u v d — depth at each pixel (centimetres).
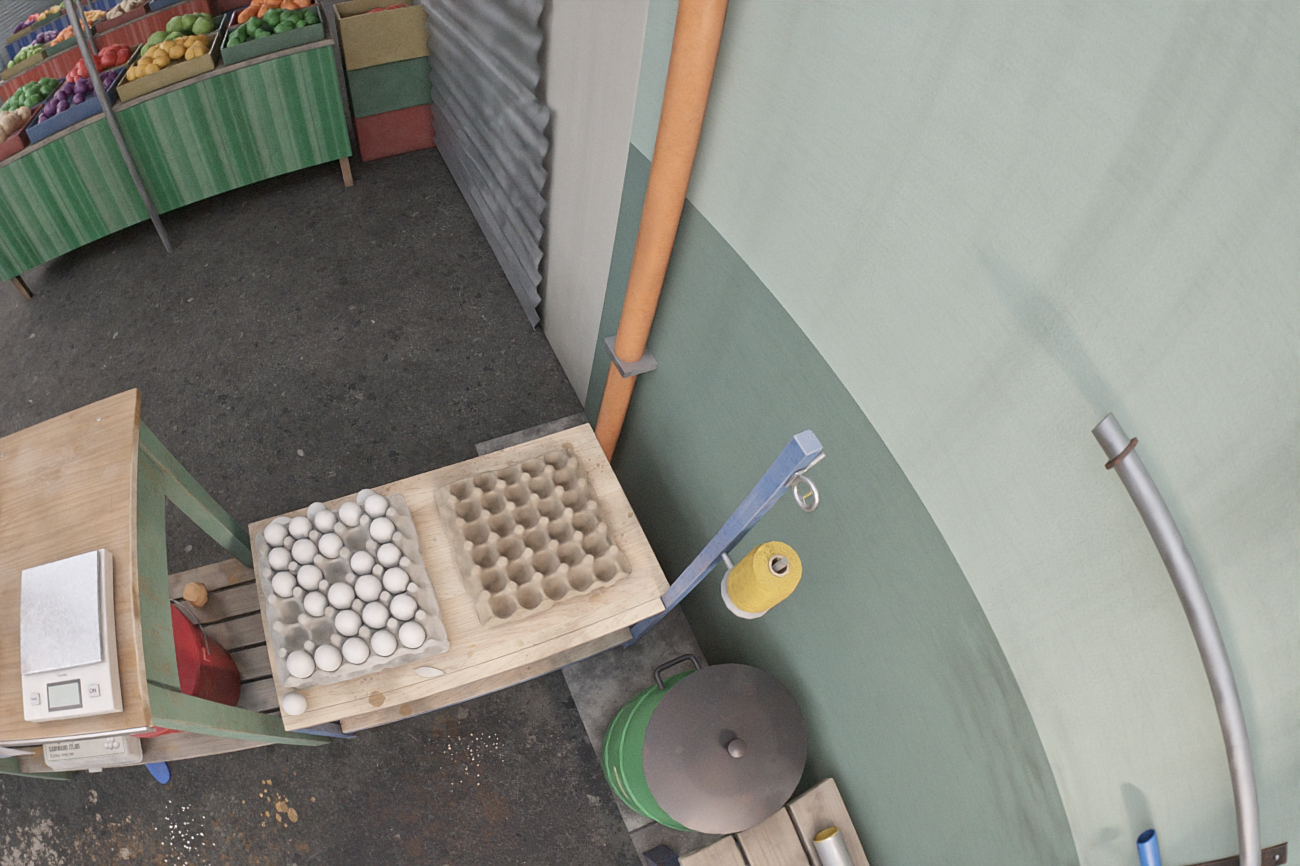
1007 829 37.5
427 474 110.1
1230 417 16.1
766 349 77.7
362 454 160.7
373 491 107.8
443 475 110.0
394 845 100.4
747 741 76.3
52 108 153.2
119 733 45.1
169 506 148.8
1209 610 15.7
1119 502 27.9
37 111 161.7
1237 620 13.9
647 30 76.9
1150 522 22.0
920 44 35.7
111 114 158.7
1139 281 23.1
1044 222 30.8
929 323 47.6
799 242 63.9
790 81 54.4
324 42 179.8
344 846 99.3
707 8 55.0
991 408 41.9
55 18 418.4
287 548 90.8
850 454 65.2
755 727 77.6
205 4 293.0
